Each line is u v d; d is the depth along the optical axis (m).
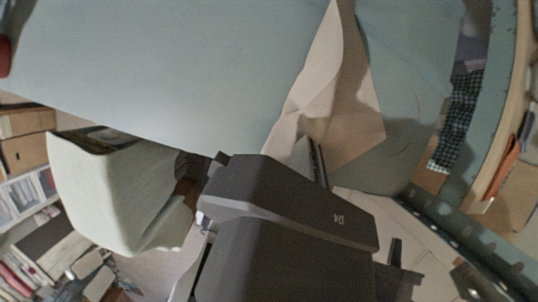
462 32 0.283
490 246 0.199
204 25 0.111
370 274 0.050
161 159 0.450
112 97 0.120
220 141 0.148
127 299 1.839
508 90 0.065
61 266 0.580
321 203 0.057
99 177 0.225
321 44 0.097
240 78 0.130
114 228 0.271
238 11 0.109
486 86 0.091
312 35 0.121
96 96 0.116
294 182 0.056
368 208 0.724
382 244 0.563
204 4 0.103
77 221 0.259
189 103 0.133
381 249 0.559
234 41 0.119
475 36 0.252
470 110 0.190
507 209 0.181
